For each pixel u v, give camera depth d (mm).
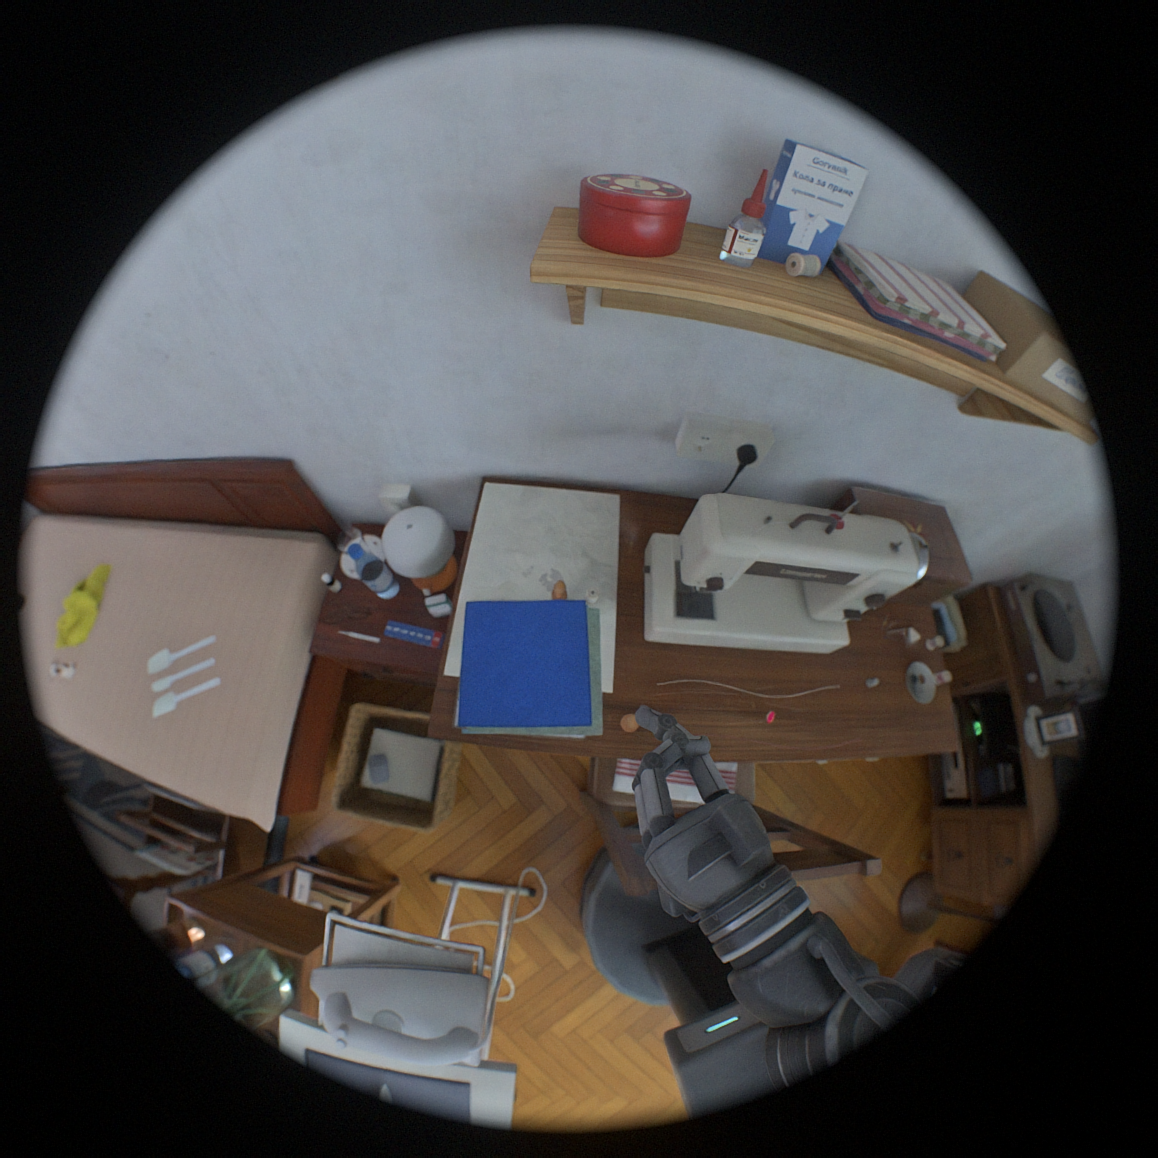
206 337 524
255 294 466
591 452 785
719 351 544
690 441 676
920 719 645
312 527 1046
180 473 817
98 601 890
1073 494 607
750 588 671
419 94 259
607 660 685
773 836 638
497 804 1201
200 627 889
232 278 434
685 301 467
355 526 1058
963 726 1058
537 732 622
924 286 306
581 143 312
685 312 481
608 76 246
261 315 502
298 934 580
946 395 511
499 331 551
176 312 467
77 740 709
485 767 1251
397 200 369
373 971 362
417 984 346
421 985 345
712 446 684
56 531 996
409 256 440
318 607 1007
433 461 845
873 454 673
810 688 673
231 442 792
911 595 717
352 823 1135
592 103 272
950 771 1094
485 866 1111
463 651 675
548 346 571
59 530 998
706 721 644
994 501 707
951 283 353
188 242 365
